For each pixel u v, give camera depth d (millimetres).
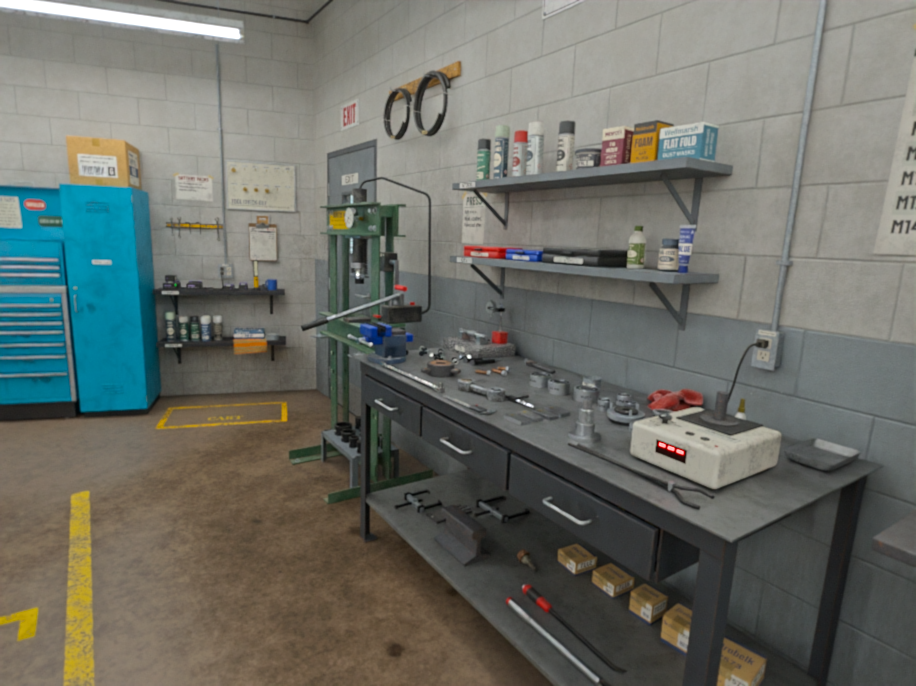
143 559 2408
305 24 4542
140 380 4176
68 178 4258
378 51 3624
